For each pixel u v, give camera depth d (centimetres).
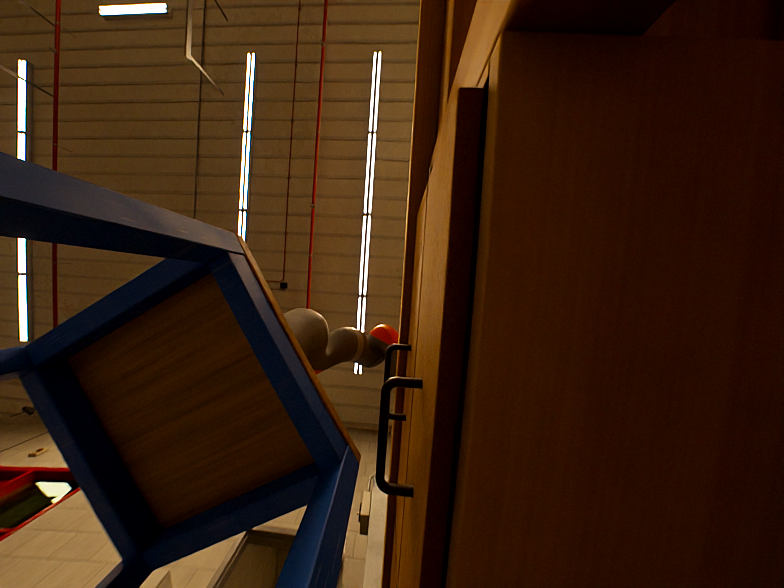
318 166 328.4
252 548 222.9
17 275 365.0
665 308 12.0
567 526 12.8
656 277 11.9
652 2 10.3
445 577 16.1
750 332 11.8
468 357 15.3
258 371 29.8
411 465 24.3
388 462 279.2
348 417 344.1
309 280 314.9
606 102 11.6
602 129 11.7
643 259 11.9
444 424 15.0
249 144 326.9
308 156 327.3
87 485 28.4
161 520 31.8
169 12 324.2
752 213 11.5
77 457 28.2
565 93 11.7
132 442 31.4
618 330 12.2
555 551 12.9
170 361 30.4
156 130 339.3
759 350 11.8
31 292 363.0
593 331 12.2
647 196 11.7
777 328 11.7
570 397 12.5
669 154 11.6
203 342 30.0
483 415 12.8
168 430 31.0
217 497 31.0
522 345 12.5
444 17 37.5
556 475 12.7
